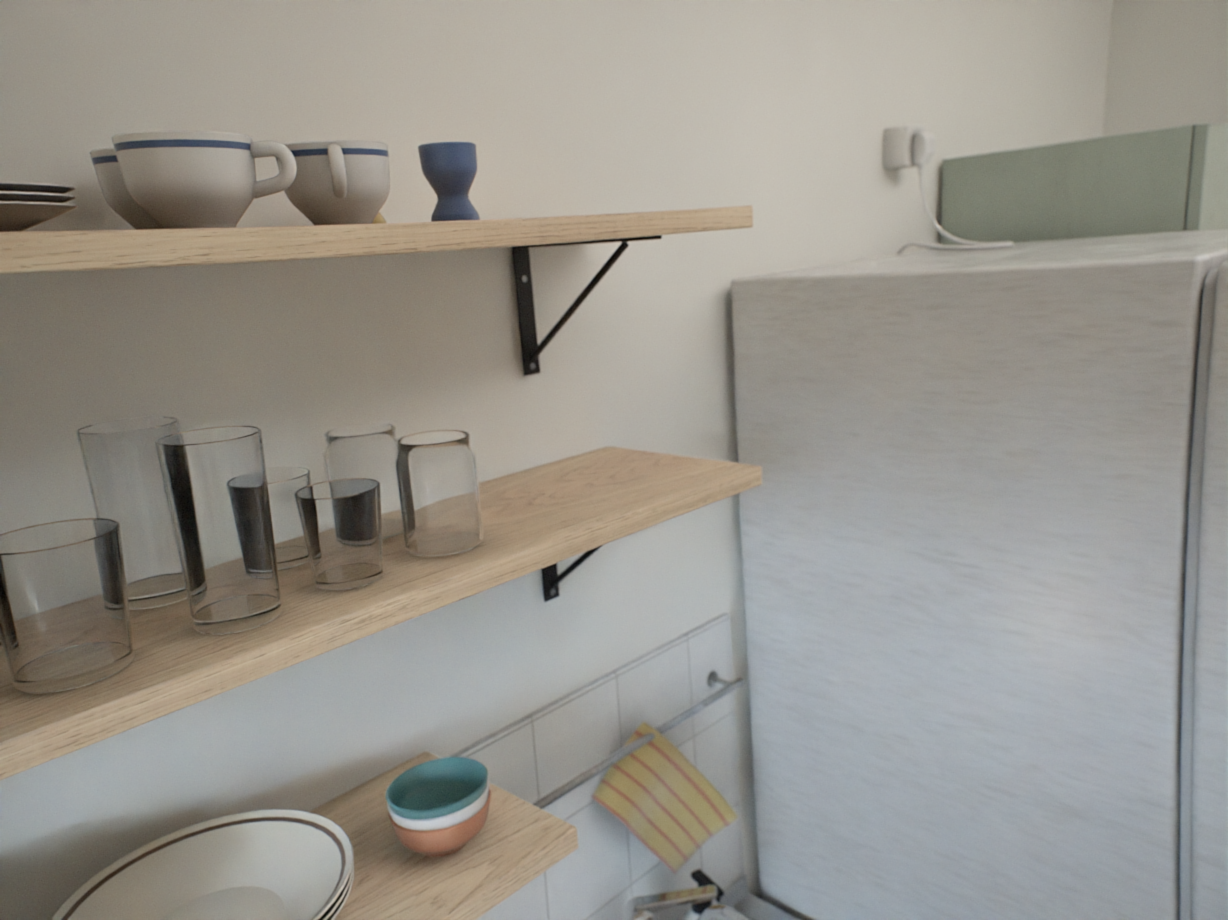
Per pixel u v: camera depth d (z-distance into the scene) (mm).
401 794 963
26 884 862
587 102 1213
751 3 1416
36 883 867
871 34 1640
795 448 1399
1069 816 1242
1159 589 1116
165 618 781
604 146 1240
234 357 931
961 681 1300
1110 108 2344
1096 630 1170
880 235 1732
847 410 1329
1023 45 2027
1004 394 1183
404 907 871
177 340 895
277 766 1007
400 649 1096
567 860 1307
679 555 1429
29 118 806
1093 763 1208
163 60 869
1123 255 1155
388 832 979
